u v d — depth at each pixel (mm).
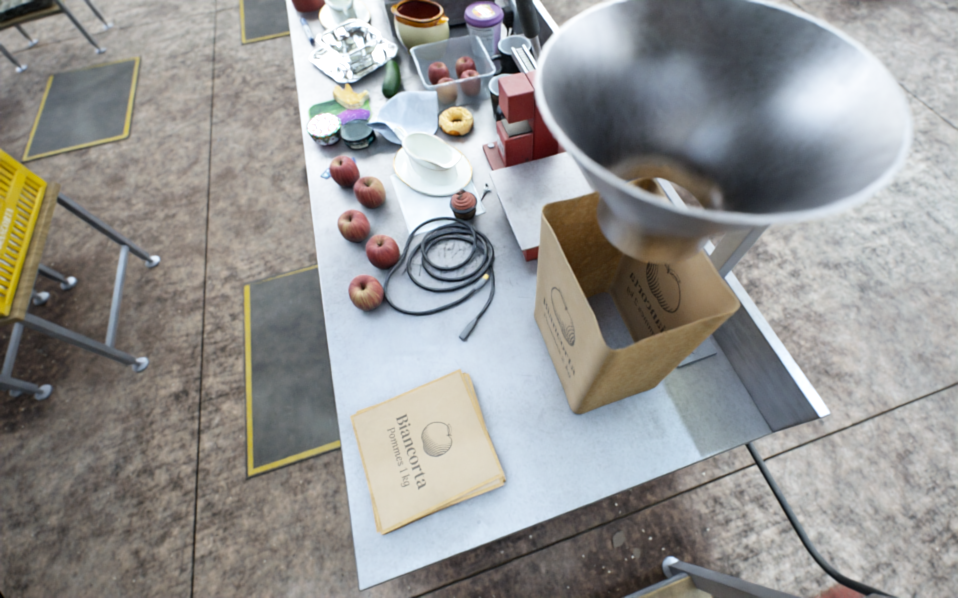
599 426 725
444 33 1207
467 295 850
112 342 1641
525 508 666
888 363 1676
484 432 701
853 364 1678
